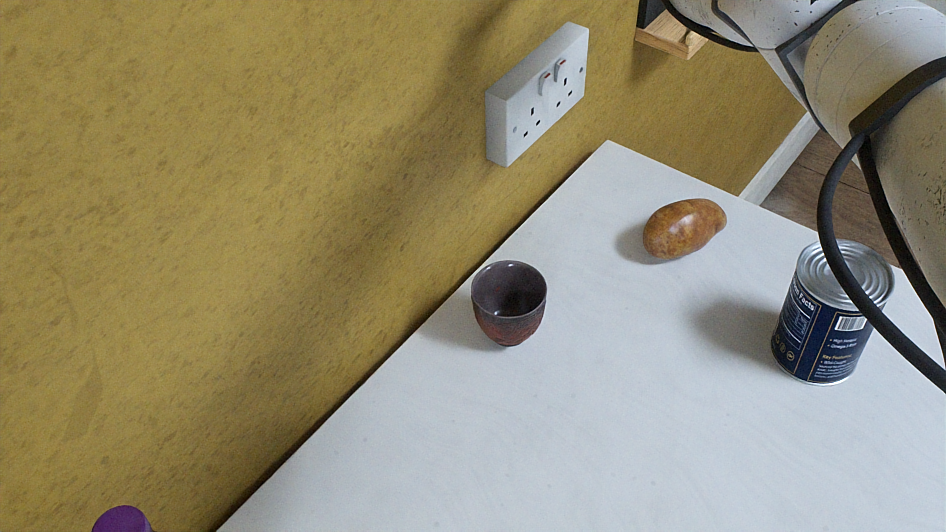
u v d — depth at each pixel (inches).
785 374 35.67
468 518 32.03
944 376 9.63
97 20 20.09
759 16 18.96
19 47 18.90
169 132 23.19
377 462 33.59
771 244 40.23
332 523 32.04
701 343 36.77
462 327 37.64
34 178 20.59
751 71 63.43
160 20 21.44
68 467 25.68
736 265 39.48
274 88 25.58
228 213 26.35
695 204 38.96
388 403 35.28
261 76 24.95
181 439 29.34
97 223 22.62
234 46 23.67
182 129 23.50
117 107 21.56
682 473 32.96
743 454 33.40
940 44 14.61
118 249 23.56
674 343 36.81
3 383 22.48
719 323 37.42
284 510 32.42
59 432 24.79
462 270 40.47
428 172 34.36
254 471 33.83
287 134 26.89
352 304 34.17
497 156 37.05
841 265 11.01
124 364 25.65
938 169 12.48
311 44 26.00
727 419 34.40
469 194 37.80
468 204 38.13
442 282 39.40
